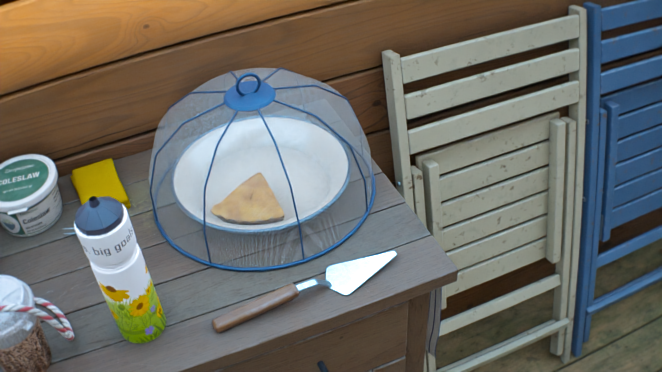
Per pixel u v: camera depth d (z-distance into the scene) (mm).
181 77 1136
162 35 1077
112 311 855
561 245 1628
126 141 1167
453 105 1325
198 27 1094
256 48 1159
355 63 1257
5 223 1025
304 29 1173
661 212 2032
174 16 1066
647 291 1974
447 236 1499
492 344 1882
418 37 1277
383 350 1028
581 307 1738
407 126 1399
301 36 1179
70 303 942
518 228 1571
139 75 1102
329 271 962
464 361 1673
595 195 1590
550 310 1954
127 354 875
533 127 1461
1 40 970
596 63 1417
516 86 1362
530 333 1722
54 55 1022
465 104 1440
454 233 1503
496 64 1393
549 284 1664
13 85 1021
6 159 1089
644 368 1776
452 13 1273
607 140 1538
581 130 1479
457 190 1455
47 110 1070
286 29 1160
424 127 1324
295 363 962
